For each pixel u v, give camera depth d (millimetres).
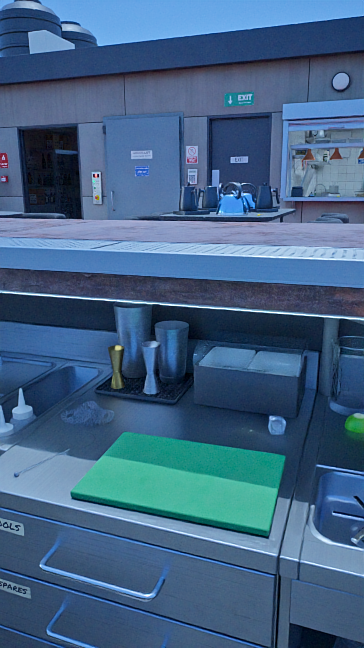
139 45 5915
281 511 713
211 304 822
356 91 5435
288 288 770
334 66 5448
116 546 714
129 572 717
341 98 5501
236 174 6166
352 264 725
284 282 765
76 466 832
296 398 985
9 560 798
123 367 1190
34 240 1046
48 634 751
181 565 682
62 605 782
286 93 5677
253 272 778
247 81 5787
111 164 6550
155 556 694
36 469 824
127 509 720
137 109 6309
